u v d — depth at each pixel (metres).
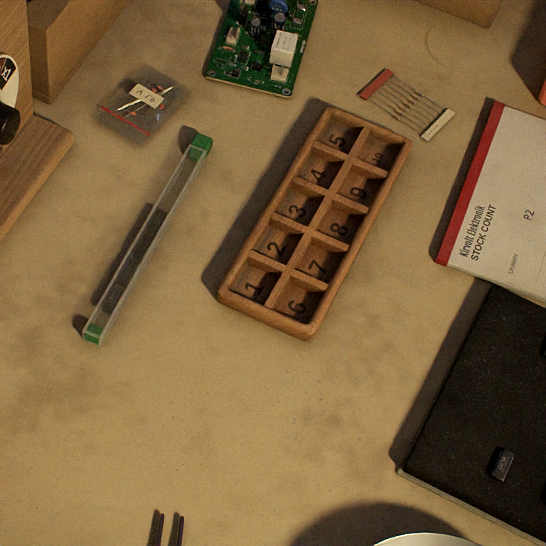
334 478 0.747
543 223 0.862
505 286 0.834
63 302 0.791
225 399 0.767
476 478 0.745
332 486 0.744
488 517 0.743
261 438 0.756
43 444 0.738
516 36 0.964
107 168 0.852
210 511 0.727
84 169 0.849
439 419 0.764
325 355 0.792
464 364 0.787
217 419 0.759
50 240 0.815
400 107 0.909
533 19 0.976
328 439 0.761
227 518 0.726
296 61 0.920
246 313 0.797
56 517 0.715
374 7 0.964
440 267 0.839
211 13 0.941
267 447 0.753
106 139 0.865
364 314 0.812
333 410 0.772
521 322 0.809
